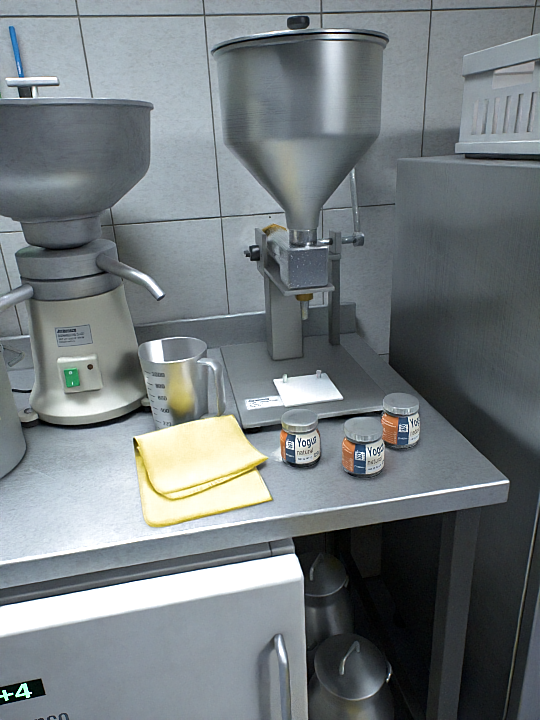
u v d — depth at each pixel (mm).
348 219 1289
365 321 1399
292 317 1131
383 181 1271
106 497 773
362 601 1396
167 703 733
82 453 889
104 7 1048
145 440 819
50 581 709
